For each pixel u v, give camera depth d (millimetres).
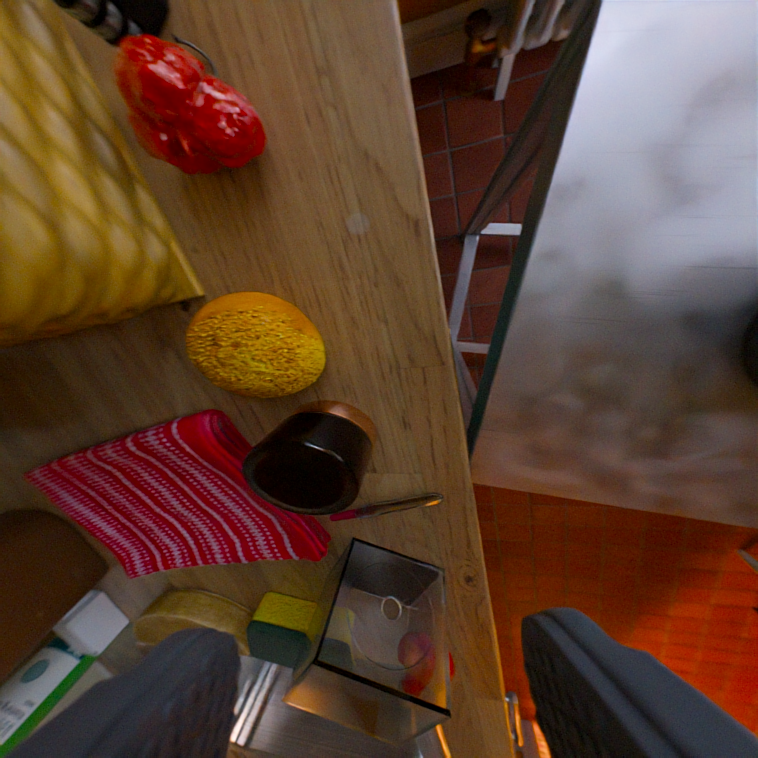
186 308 161
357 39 104
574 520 1266
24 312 91
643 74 162
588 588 1410
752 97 158
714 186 175
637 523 1212
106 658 406
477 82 765
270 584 258
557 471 272
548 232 199
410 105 109
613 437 249
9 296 86
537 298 217
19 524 260
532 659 51
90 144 115
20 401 221
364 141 116
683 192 178
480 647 237
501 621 1635
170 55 85
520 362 238
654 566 1286
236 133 101
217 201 135
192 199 137
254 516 204
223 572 265
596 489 272
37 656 326
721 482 247
